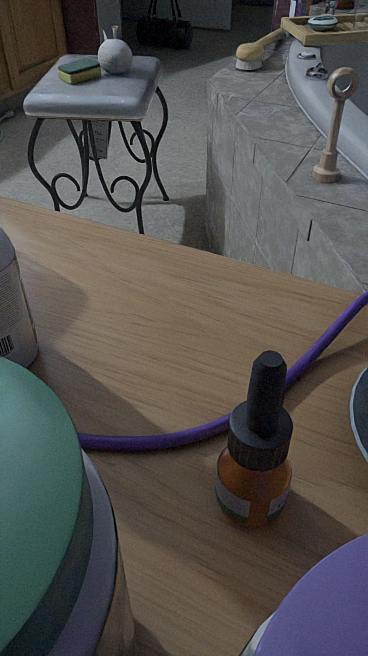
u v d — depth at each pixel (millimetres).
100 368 299
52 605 93
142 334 320
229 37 3545
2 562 92
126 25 3778
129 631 147
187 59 3184
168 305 340
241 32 3639
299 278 361
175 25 3232
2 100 2468
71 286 354
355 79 874
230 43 3439
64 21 2590
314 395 284
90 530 111
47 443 111
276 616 86
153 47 3371
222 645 196
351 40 1493
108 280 359
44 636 95
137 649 177
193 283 357
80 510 102
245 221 1271
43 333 320
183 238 1741
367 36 1495
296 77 1310
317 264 899
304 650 82
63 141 2307
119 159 2176
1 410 117
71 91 1342
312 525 230
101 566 116
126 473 249
